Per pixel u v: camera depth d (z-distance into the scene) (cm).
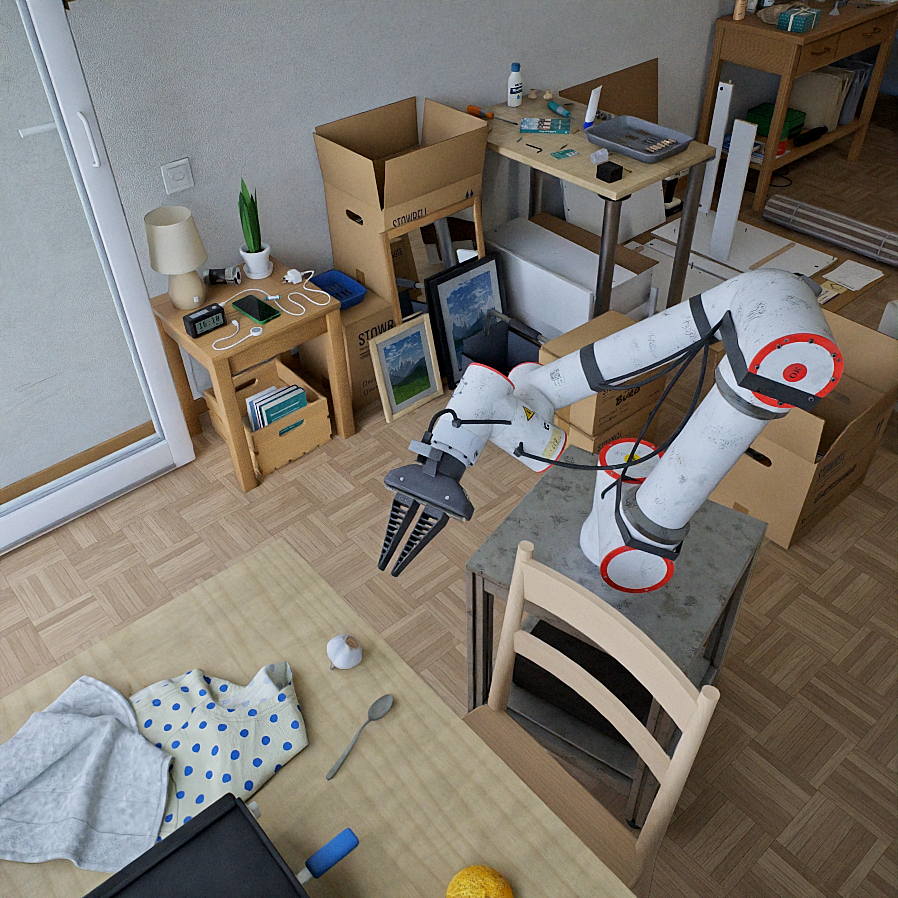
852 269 347.6
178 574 232.6
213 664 120.9
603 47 329.5
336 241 282.0
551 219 325.2
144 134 228.8
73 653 213.6
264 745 108.6
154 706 114.2
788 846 173.0
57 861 100.4
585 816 133.4
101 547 241.0
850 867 169.6
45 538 244.2
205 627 125.9
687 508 127.8
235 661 121.2
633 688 173.3
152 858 91.7
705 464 121.8
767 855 171.8
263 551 137.2
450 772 107.7
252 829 93.2
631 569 135.6
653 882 168.4
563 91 326.2
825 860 170.7
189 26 222.7
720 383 115.4
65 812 101.9
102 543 242.2
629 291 294.2
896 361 228.5
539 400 133.2
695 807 179.6
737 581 157.2
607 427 243.6
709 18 363.7
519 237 312.8
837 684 201.4
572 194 345.2
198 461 268.1
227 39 231.0
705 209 385.9
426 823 102.8
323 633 124.6
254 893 88.1
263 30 236.4
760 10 364.0
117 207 210.8
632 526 132.1
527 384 136.1
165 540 242.5
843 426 248.6
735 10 358.4
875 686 200.7
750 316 112.6
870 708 196.3
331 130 264.6
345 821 103.2
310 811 104.3
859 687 200.6
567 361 133.8
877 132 460.0
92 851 100.7
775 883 167.6
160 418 250.7
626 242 371.7
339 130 266.5
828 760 186.9
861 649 208.6
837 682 201.8
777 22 353.4
